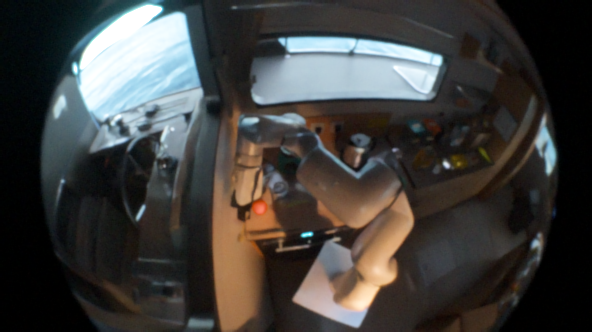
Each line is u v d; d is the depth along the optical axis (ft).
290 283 4.973
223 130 2.659
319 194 1.177
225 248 1.914
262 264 4.458
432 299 4.295
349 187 1.079
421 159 3.426
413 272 4.989
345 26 2.310
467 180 4.242
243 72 2.562
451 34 2.275
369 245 1.123
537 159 4.120
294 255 4.414
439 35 2.347
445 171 3.653
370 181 1.099
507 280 2.369
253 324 2.065
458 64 2.857
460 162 3.607
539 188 3.873
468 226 5.754
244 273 2.466
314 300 2.466
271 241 3.253
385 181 1.107
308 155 1.232
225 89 2.387
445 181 3.609
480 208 6.194
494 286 2.500
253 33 2.120
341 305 1.563
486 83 3.248
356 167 3.623
